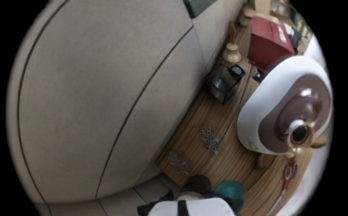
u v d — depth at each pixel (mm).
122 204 203
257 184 151
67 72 55
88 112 95
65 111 68
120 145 164
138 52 109
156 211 73
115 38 77
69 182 84
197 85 295
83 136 98
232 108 255
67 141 78
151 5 74
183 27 135
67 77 57
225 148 236
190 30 150
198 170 253
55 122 59
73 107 75
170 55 153
